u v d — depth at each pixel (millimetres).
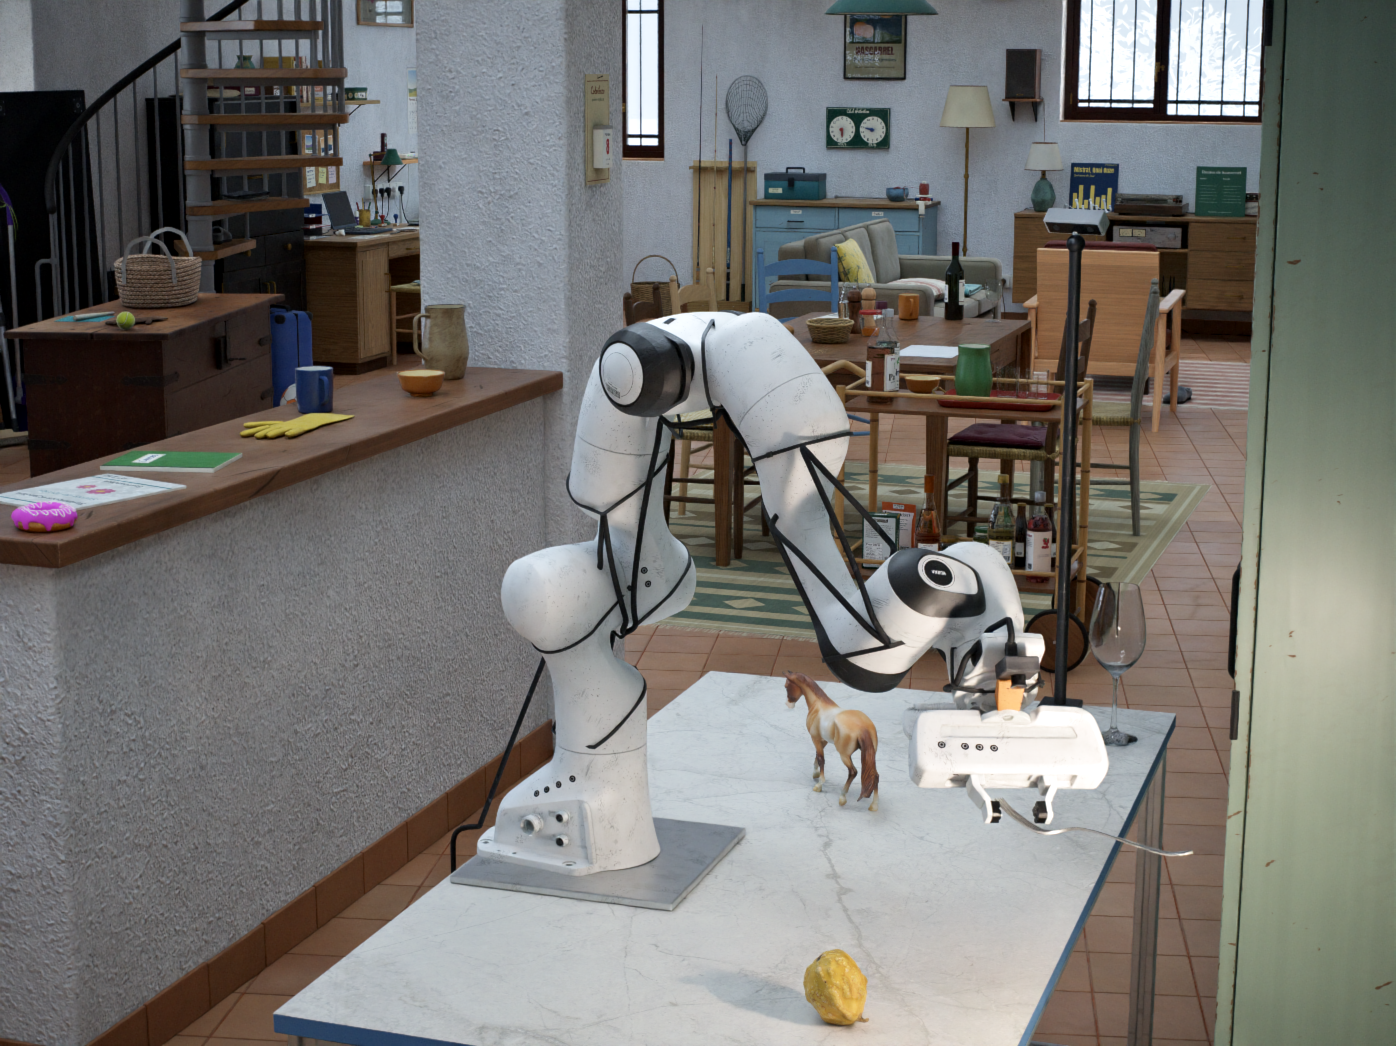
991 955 2471
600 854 2694
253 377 9137
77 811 3747
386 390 5200
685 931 2539
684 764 3143
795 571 2424
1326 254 2355
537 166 5456
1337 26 2308
